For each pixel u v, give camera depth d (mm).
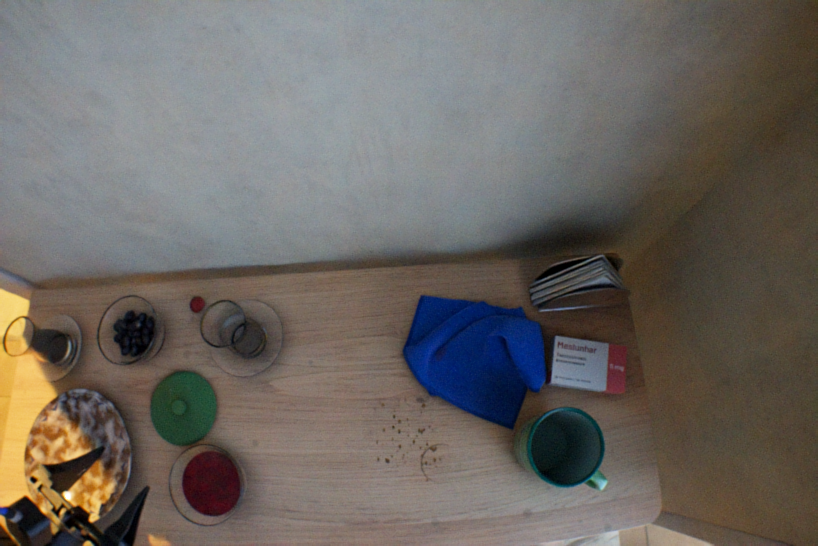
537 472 442
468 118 385
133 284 653
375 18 279
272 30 280
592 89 351
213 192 467
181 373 591
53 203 448
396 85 342
